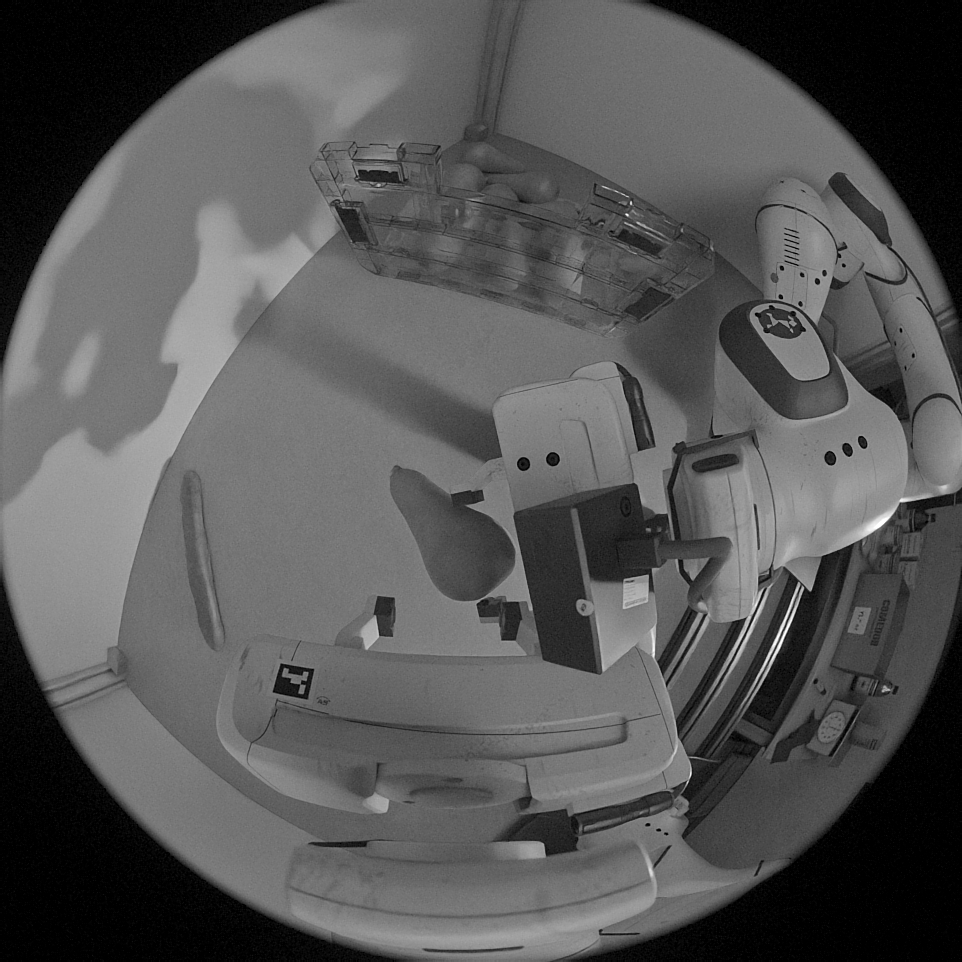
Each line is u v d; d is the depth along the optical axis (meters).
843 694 0.584
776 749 0.530
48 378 0.121
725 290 0.543
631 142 0.434
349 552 0.413
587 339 0.485
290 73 0.143
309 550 0.408
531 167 0.535
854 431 0.121
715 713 0.429
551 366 0.472
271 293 0.432
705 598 0.138
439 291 0.471
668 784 0.095
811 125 0.131
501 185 0.435
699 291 0.531
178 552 0.380
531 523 0.135
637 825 0.283
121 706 0.258
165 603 0.365
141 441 0.318
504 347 0.469
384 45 0.184
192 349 0.343
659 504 0.463
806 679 0.597
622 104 0.354
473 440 0.448
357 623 0.168
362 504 0.423
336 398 0.436
